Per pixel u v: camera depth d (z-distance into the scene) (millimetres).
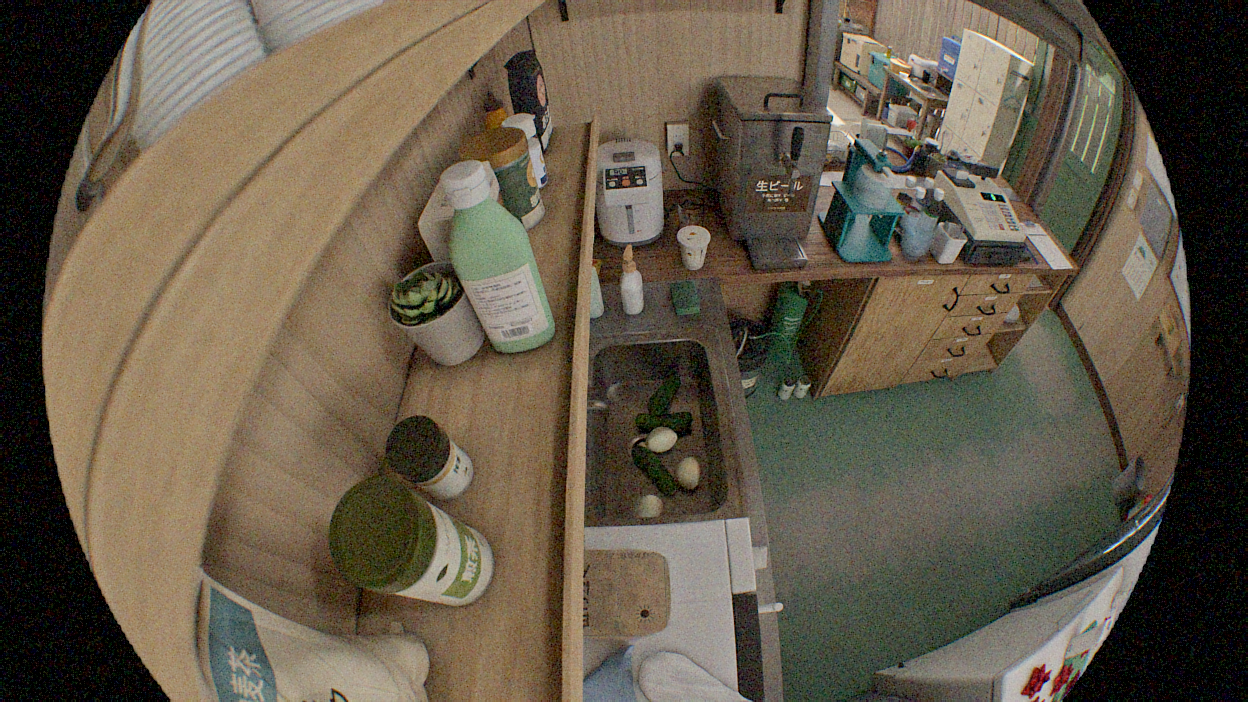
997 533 1277
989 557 1224
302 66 58
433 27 112
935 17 2504
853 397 1856
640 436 1086
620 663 407
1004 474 1437
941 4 2319
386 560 195
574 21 1005
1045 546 1133
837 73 4177
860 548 1419
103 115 56
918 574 1286
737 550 505
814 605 1315
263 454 219
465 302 383
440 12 115
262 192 54
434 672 241
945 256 1111
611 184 1055
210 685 70
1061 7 411
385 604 277
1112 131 901
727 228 1324
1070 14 398
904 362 1607
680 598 473
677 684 395
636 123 1286
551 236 545
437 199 403
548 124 709
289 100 57
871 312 1342
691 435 1072
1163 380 749
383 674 173
